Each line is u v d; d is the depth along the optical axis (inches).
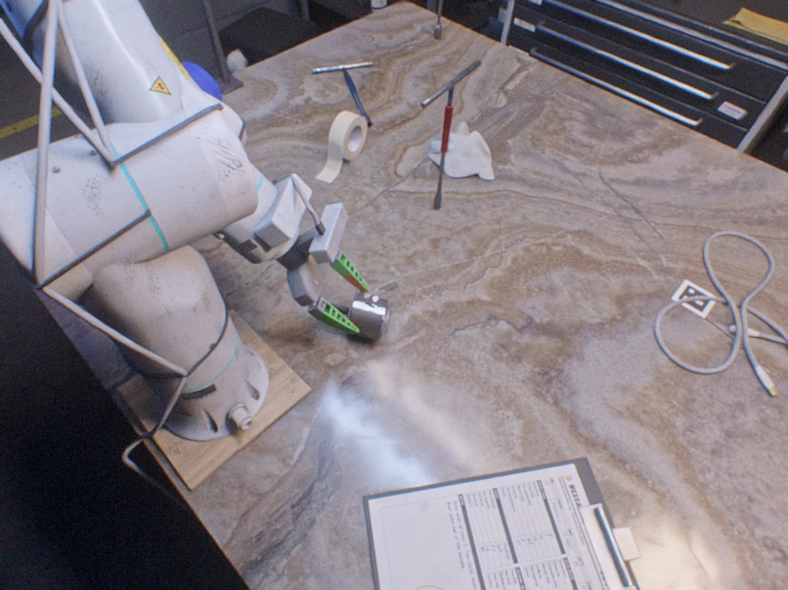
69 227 14.84
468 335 31.58
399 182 40.31
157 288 18.46
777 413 28.75
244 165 17.10
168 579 52.17
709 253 36.21
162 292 18.69
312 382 29.41
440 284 34.03
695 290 34.10
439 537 24.29
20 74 110.27
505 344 31.23
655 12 55.29
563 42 64.95
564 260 35.55
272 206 24.03
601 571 23.52
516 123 45.51
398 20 57.29
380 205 38.64
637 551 23.94
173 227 16.68
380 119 45.51
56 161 14.98
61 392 64.69
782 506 25.64
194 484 25.44
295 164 41.44
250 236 24.08
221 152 16.60
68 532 54.71
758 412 28.76
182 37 90.96
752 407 28.94
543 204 39.04
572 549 24.07
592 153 43.04
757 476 26.54
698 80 56.36
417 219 37.79
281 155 42.12
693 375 30.14
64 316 31.91
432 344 31.13
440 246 36.15
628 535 24.36
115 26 15.99
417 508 25.08
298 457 26.72
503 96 48.16
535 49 67.86
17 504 56.36
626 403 28.95
